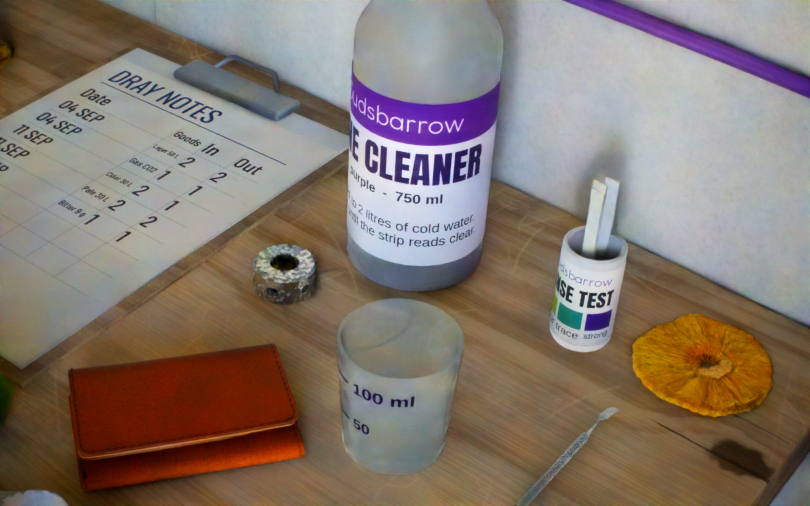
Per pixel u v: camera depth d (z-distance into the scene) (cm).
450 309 73.2
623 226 79.8
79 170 81.8
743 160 71.8
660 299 74.9
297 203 80.8
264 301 72.9
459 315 72.8
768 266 74.0
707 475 63.6
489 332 71.8
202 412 62.5
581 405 67.4
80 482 59.9
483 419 66.2
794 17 65.5
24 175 81.0
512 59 79.3
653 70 72.9
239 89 89.6
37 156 82.9
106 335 69.8
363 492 61.7
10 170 81.4
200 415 62.3
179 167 82.6
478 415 66.4
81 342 68.7
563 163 80.5
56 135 85.0
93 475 59.9
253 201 79.9
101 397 62.8
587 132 78.2
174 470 60.8
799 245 71.9
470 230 72.8
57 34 97.8
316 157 84.3
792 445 65.5
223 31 95.5
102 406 62.3
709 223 75.4
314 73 91.3
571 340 70.4
